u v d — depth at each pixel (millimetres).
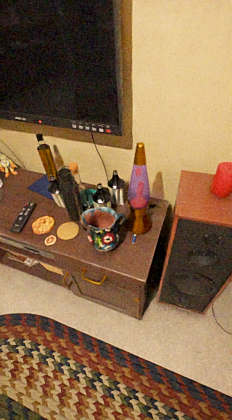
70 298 1236
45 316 1168
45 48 672
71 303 1215
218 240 679
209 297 977
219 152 840
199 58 655
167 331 1099
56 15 598
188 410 882
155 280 1302
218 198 682
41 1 588
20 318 1161
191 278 944
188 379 955
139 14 632
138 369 986
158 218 940
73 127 845
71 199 838
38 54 693
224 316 1144
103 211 776
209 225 643
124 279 784
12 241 1090
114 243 762
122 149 993
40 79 752
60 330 1113
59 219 951
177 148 891
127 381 956
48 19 612
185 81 711
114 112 741
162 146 909
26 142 1188
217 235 663
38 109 846
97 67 657
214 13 576
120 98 702
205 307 1066
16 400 920
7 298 1245
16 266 1309
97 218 809
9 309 1200
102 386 944
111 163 1077
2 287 1295
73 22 596
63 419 873
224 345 1049
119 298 974
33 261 1313
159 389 932
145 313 1166
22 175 1205
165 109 797
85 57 649
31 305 1213
